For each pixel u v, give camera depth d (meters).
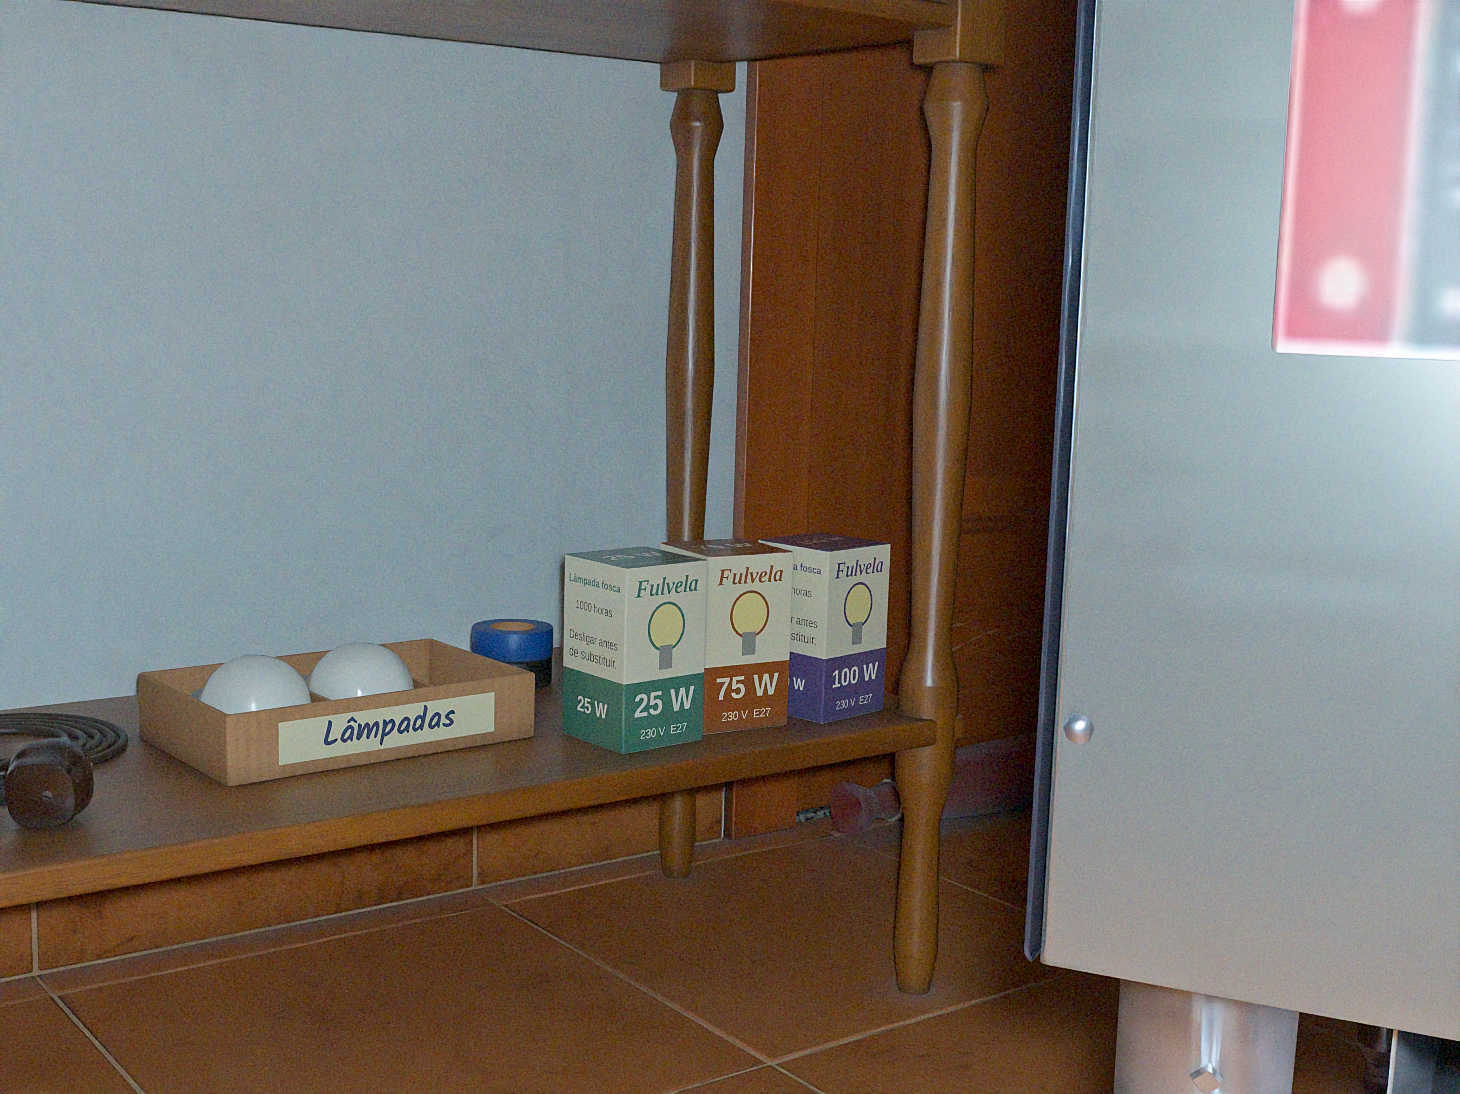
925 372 1.163
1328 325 0.368
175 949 1.266
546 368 1.392
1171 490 0.386
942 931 1.350
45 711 1.138
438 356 1.336
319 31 1.247
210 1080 1.066
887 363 1.598
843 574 1.164
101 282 1.182
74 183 1.163
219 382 1.240
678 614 1.094
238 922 1.293
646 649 1.081
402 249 1.307
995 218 1.658
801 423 1.530
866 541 1.198
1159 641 0.391
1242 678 0.385
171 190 1.201
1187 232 0.378
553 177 1.373
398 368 1.318
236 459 1.255
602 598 1.083
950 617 1.192
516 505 1.394
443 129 1.313
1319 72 0.363
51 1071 1.070
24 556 1.177
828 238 1.539
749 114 1.464
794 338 1.513
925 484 1.173
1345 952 0.383
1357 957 0.382
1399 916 0.377
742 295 1.488
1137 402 0.387
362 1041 1.127
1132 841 0.399
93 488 1.198
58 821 0.901
